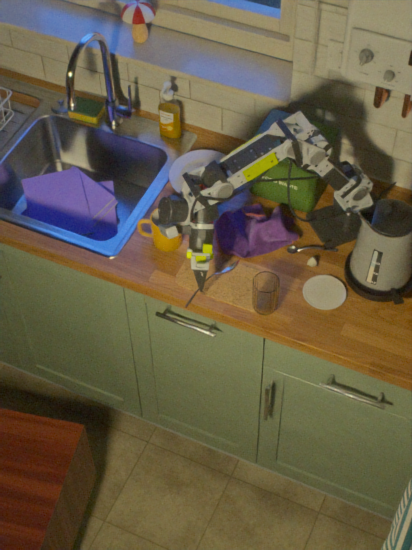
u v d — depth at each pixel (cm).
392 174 244.0
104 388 285.4
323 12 215.0
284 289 223.7
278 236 229.7
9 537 228.6
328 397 230.3
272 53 250.2
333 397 229.3
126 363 264.5
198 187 207.1
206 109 256.1
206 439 279.2
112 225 257.7
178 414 276.5
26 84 274.4
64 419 305.0
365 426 234.6
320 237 232.8
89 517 282.8
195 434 279.9
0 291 265.0
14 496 235.6
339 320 217.4
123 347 257.9
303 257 230.0
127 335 251.6
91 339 264.5
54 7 267.4
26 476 239.1
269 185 238.0
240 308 220.2
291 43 244.8
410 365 209.0
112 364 270.6
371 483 256.1
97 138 264.2
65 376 290.8
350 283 222.3
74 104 234.8
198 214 206.4
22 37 266.9
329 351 211.8
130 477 291.2
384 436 234.2
